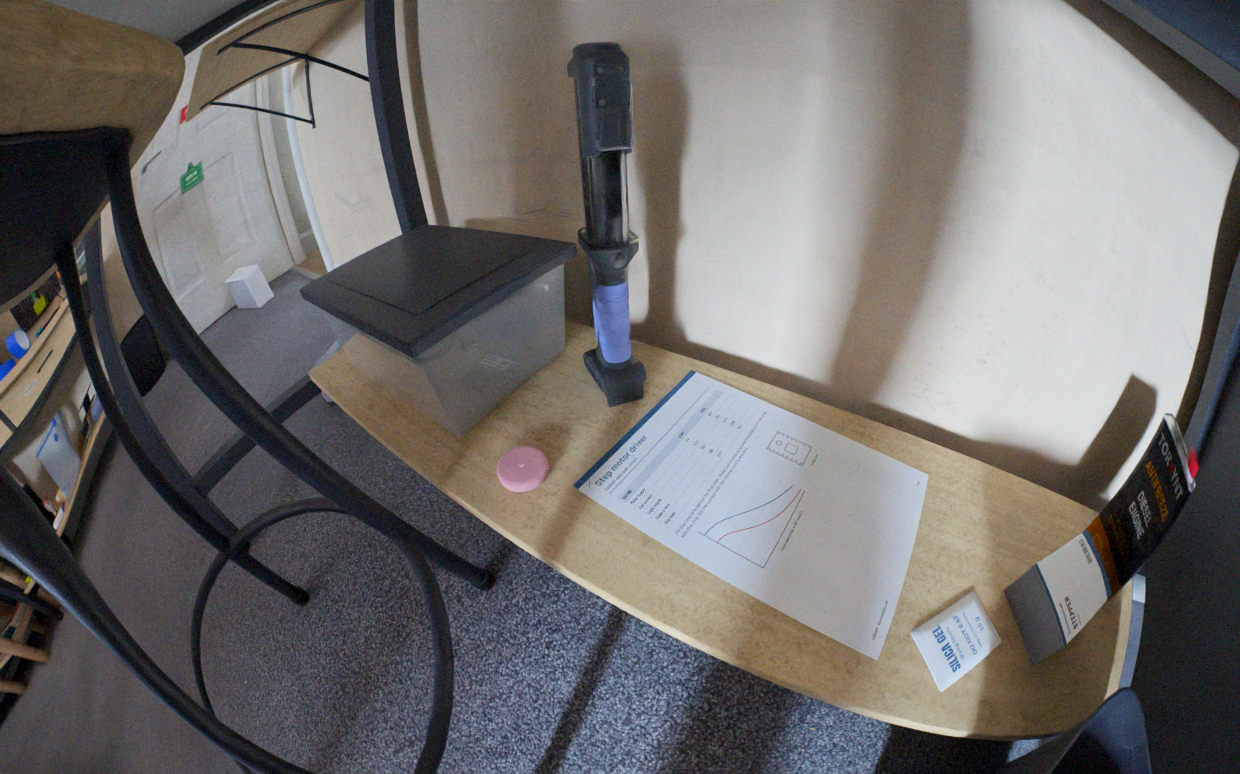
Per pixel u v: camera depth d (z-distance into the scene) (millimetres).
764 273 448
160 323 103
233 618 361
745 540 320
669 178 433
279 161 1289
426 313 330
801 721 339
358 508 270
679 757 321
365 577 464
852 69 264
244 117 879
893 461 374
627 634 429
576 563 310
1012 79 173
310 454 226
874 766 279
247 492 550
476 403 455
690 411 437
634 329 609
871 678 225
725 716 353
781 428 415
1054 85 137
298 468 216
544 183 522
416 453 396
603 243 331
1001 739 154
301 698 309
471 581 437
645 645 419
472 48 420
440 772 287
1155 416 202
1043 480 370
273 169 1204
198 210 884
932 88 234
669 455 392
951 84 220
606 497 356
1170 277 113
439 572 481
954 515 320
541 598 462
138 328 692
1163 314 148
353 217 862
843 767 288
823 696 222
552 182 515
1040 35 99
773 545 315
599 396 460
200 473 372
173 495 196
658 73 355
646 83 369
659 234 487
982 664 209
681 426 420
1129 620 143
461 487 365
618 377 425
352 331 851
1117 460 274
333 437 666
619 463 385
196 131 631
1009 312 310
